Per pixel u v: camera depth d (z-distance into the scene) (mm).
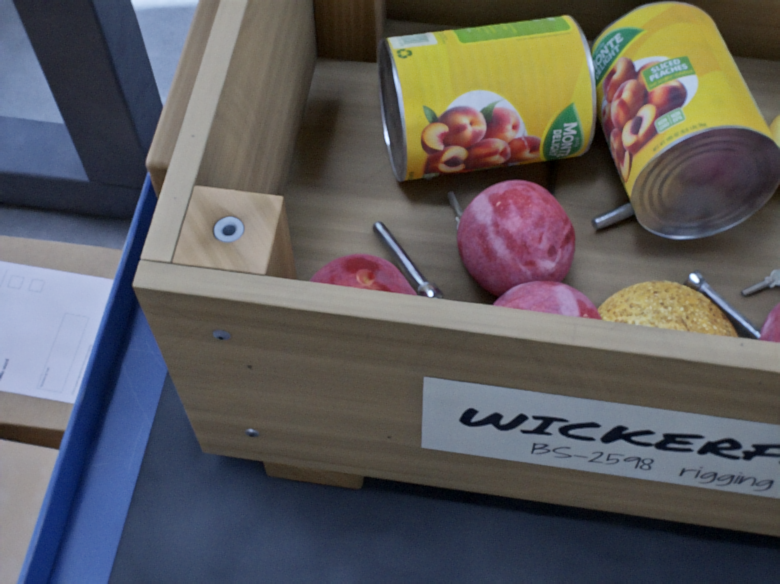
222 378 476
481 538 560
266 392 481
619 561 554
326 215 616
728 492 498
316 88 660
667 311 543
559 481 519
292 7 579
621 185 623
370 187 625
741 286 591
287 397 483
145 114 1492
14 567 934
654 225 573
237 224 428
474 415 467
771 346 400
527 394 441
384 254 603
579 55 573
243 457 557
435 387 449
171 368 475
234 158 497
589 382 425
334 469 552
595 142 638
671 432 451
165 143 484
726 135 532
